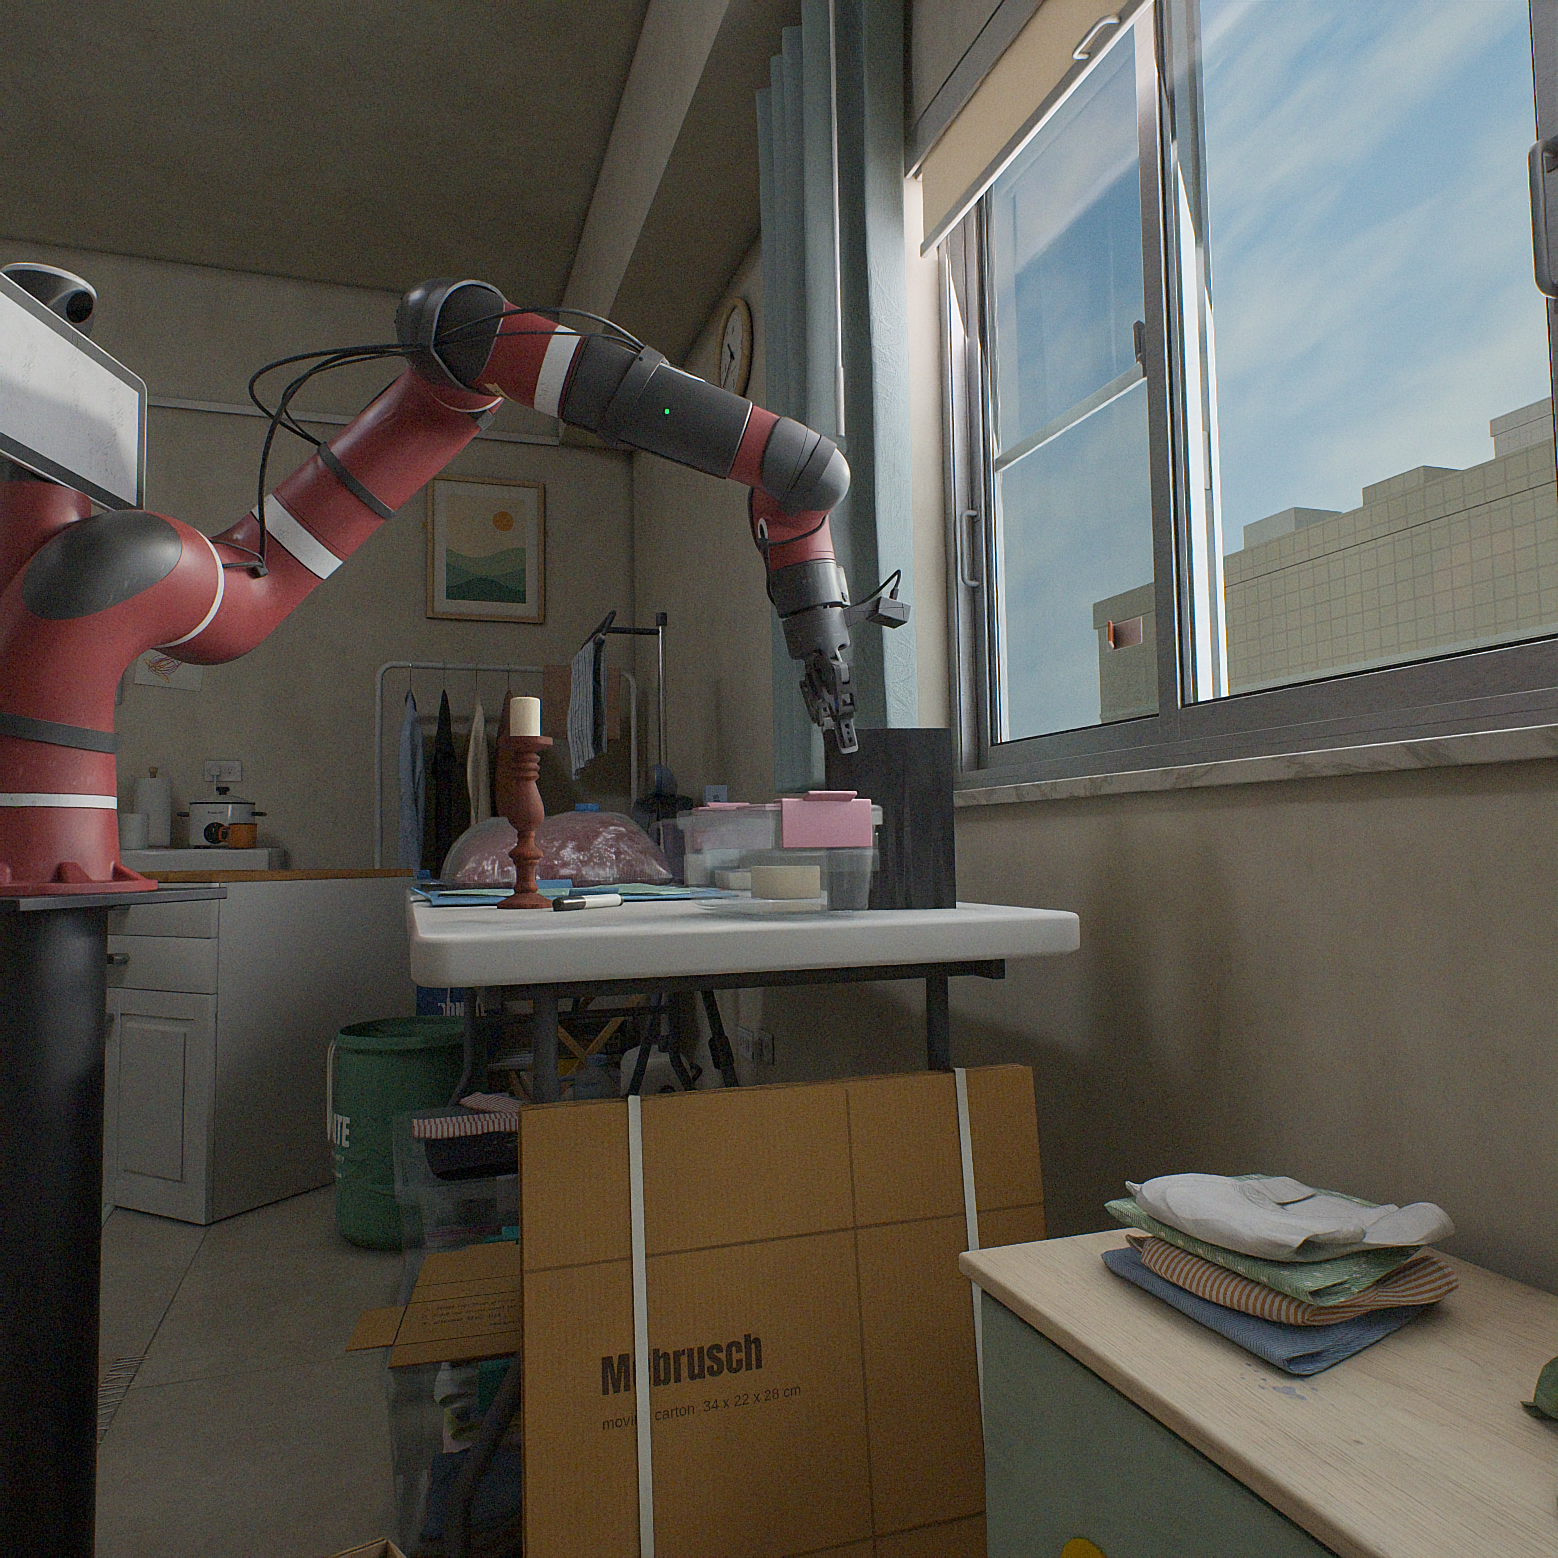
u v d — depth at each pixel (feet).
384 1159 7.510
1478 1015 3.159
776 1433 3.546
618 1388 3.421
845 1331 3.673
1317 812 3.717
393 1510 4.574
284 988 8.797
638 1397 3.432
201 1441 5.136
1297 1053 3.795
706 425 3.743
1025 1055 5.444
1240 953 4.054
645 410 3.708
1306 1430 2.184
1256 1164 3.974
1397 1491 1.976
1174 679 4.794
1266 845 3.935
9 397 3.291
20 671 3.300
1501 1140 3.091
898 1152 3.839
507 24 9.475
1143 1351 2.534
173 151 11.114
